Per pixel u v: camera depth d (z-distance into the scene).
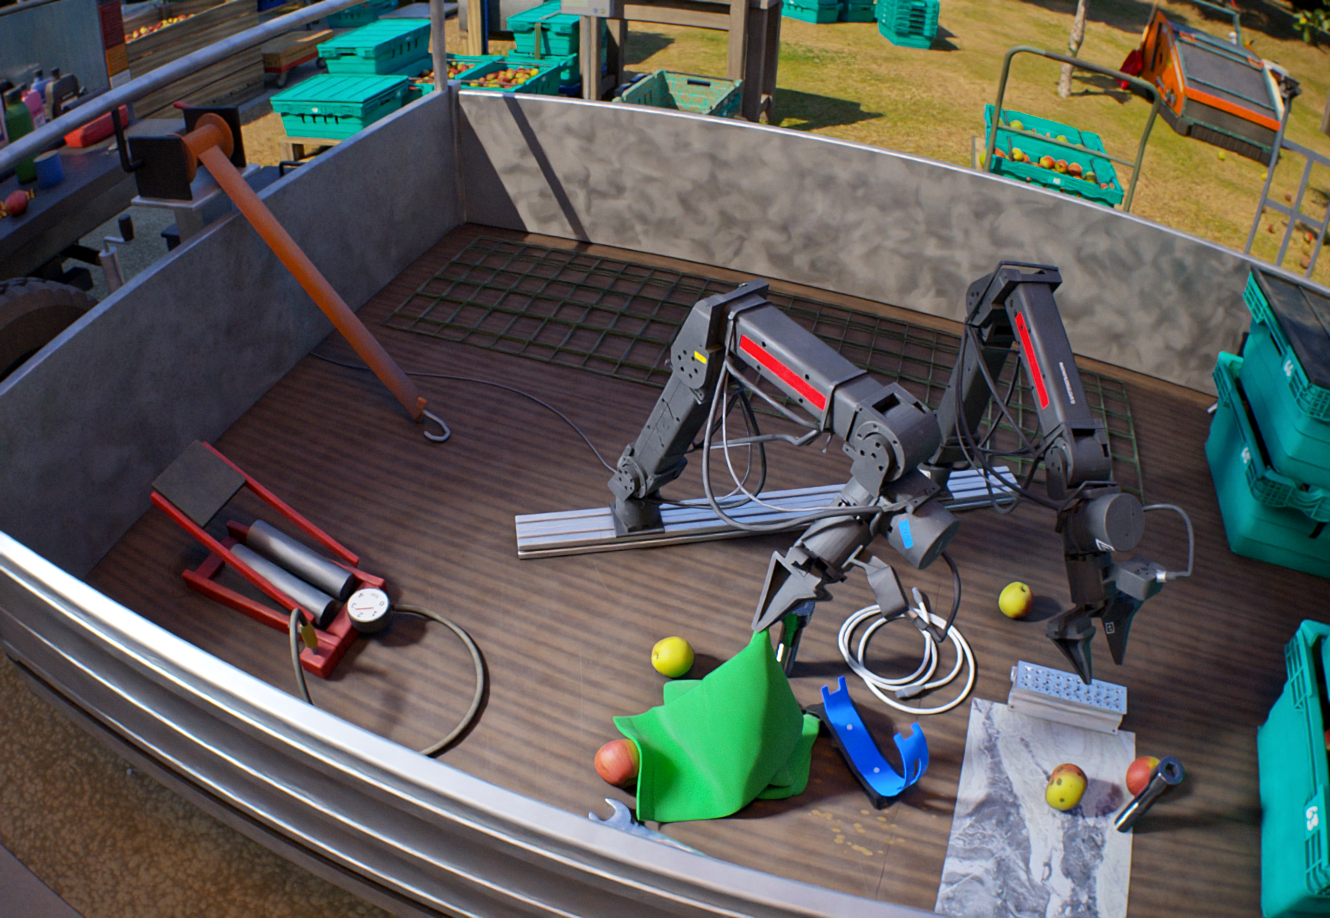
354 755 0.613
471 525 1.297
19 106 1.829
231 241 1.341
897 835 0.911
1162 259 1.499
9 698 1.615
